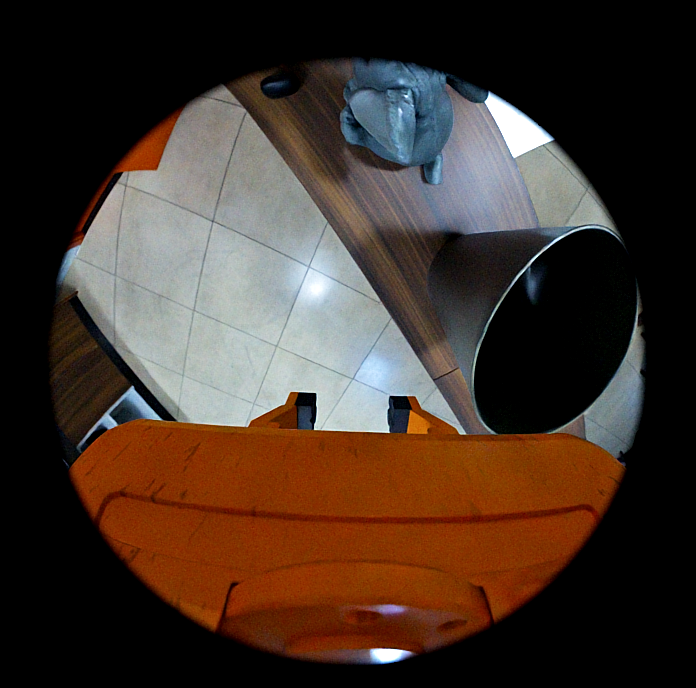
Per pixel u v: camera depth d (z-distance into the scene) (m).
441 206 0.447
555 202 1.261
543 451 0.089
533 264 0.383
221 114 1.106
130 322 1.747
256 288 1.601
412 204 0.448
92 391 1.584
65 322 1.478
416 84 0.216
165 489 0.069
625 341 0.256
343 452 0.088
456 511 0.067
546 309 0.394
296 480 0.076
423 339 0.591
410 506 0.069
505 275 0.241
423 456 0.087
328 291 1.598
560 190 1.223
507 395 0.387
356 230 0.475
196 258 1.507
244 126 1.144
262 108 0.371
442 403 2.047
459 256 0.375
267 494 0.071
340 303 1.637
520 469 0.081
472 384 0.286
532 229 0.268
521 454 0.087
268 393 2.049
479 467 0.082
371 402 2.064
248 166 1.247
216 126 1.137
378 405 2.079
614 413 2.082
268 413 0.123
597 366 0.301
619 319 0.261
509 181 0.416
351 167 0.420
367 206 0.453
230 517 0.065
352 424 2.202
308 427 0.137
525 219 0.447
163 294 1.632
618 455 2.430
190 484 0.071
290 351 1.836
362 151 0.406
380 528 0.065
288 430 0.099
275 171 1.261
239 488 0.072
